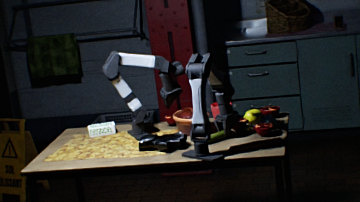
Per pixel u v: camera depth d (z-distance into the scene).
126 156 3.541
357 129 6.013
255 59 5.932
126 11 6.630
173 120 3.923
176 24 5.399
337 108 5.925
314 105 5.949
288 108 5.989
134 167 3.418
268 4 5.949
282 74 5.928
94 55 6.780
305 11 6.118
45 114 7.002
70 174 3.501
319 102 5.936
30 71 6.918
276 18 5.940
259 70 5.949
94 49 6.766
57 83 6.905
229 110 3.602
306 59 5.867
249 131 3.695
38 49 6.312
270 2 6.030
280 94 5.971
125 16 6.643
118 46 6.722
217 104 3.936
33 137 7.065
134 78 6.773
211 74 3.454
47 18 6.764
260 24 6.434
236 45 6.460
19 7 6.560
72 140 3.925
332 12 6.311
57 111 6.975
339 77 5.861
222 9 6.488
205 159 3.337
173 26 5.410
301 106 5.988
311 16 6.347
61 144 3.883
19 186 5.486
